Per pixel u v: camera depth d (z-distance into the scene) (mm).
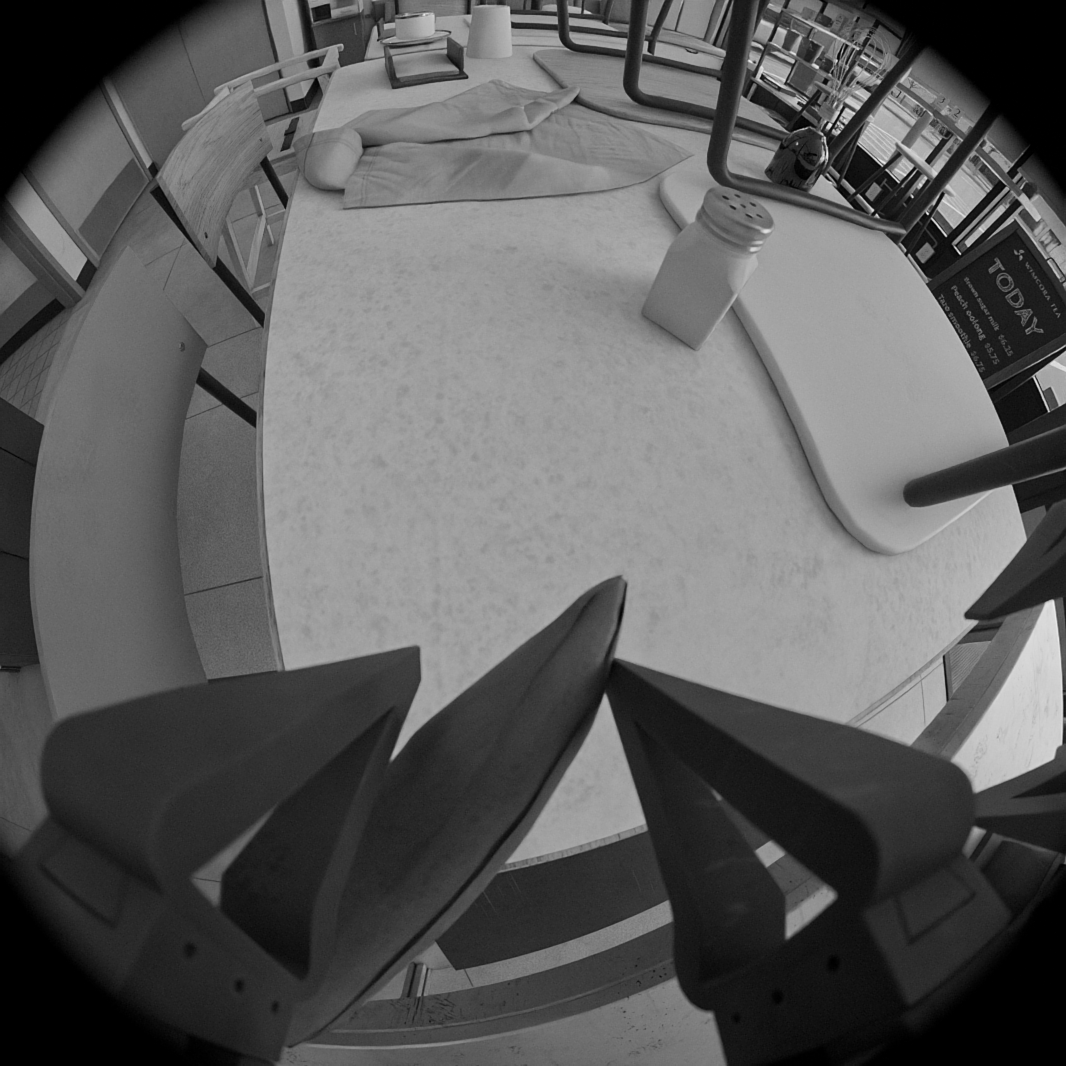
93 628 169
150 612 239
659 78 380
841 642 205
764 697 195
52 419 148
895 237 324
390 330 224
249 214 1183
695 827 58
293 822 51
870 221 295
